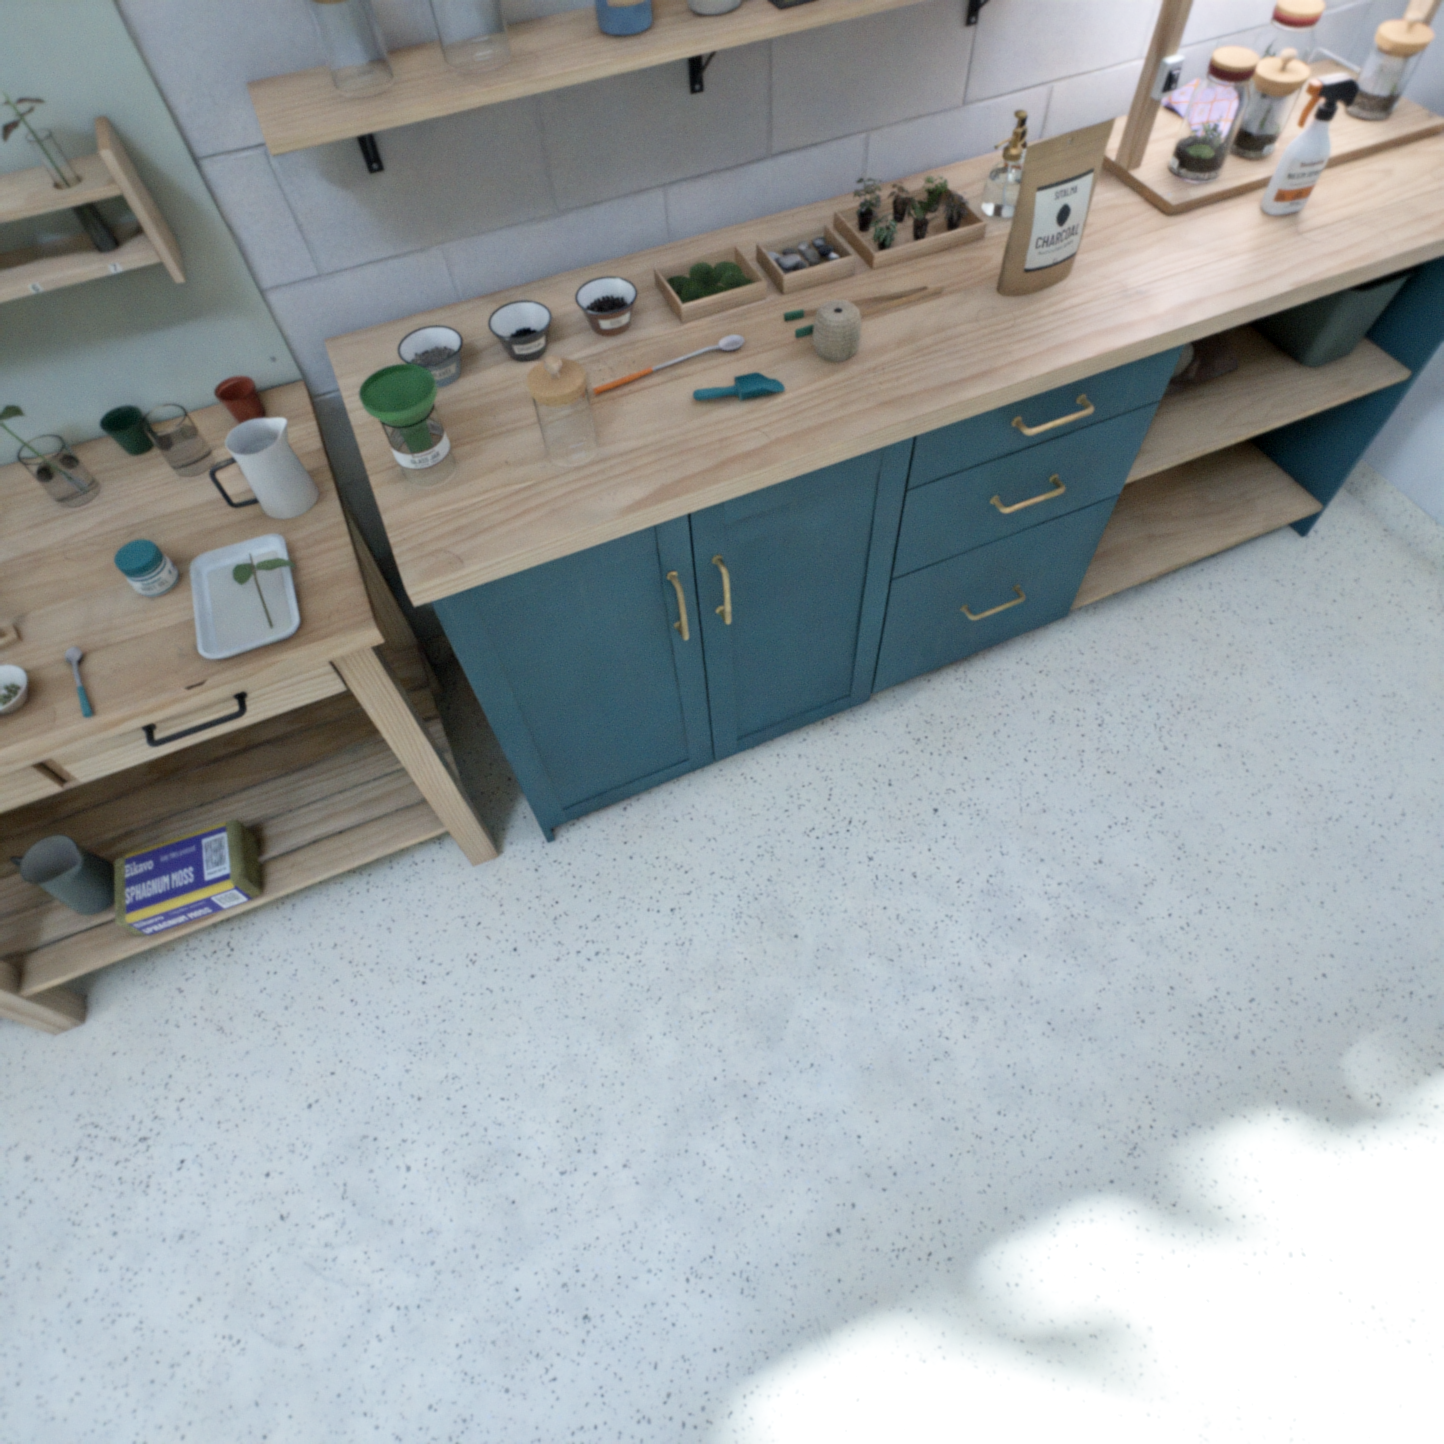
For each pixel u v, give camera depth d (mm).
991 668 2274
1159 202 1695
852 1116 1730
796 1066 1782
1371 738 2131
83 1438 1505
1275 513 2363
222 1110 1773
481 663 1458
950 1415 1483
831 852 2022
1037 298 1567
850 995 1852
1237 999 1822
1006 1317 1552
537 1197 1674
